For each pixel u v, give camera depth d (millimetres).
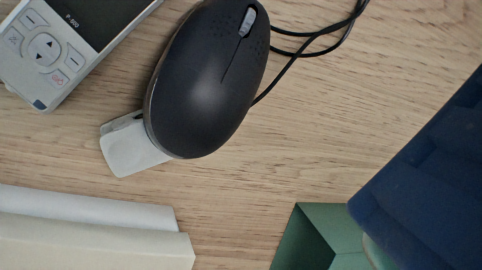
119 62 222
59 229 207
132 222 244
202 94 185
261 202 305
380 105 299
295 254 348
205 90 185
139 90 233
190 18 199
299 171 303
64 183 245
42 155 231
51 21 172
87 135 236
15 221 198
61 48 182
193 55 186
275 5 235
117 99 231
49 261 197
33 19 168
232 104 193
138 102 237
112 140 218
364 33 264
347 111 291
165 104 187
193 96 185
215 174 279
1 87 204
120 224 238
